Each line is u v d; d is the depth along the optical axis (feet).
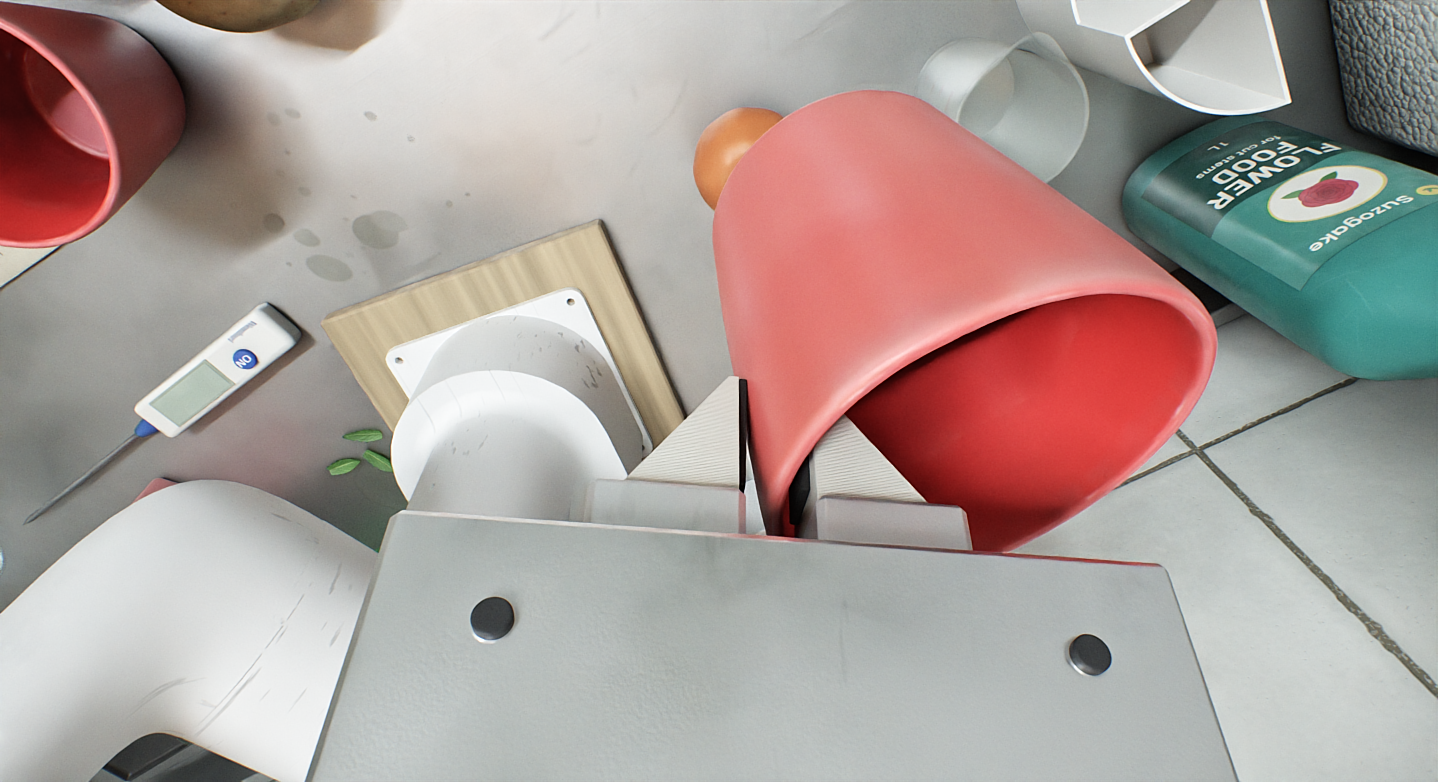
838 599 0.415
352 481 1.867
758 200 0.650
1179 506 1.375
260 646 0.840
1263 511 1.292
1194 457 1.436
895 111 0.655
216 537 0.846
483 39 1.438
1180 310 0.526
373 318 1.624
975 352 0.799
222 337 1.614
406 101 1.477
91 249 1.559
